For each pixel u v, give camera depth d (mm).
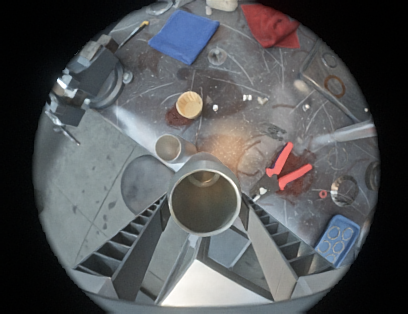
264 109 441
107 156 1453
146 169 715
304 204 440
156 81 475
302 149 434
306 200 439
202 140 467
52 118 435
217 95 455
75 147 1497
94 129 1459
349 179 413
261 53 433
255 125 447
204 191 257
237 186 126
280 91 433
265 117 442
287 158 440
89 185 1495
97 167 1472
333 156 423
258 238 96
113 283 51
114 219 1477
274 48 427
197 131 467
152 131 483
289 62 424
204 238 609
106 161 1456
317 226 438
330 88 410
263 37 425
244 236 1103
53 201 1578
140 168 718
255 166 452
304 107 418
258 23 425
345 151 416
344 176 418
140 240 79
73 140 425
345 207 425
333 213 430
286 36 414
